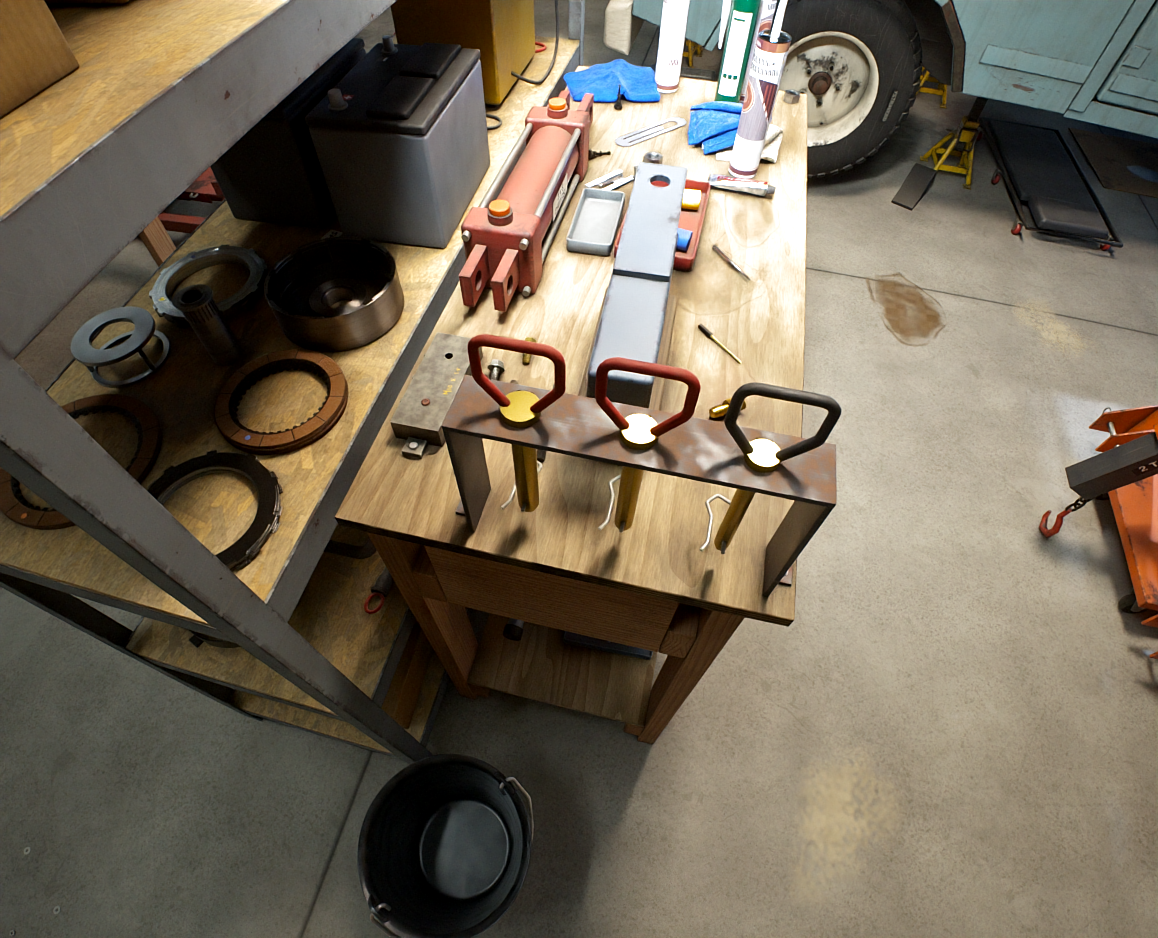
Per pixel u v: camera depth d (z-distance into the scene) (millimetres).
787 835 1264
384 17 3755
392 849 1130
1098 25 1741
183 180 393
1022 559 1623
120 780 1316
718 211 971
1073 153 2875
